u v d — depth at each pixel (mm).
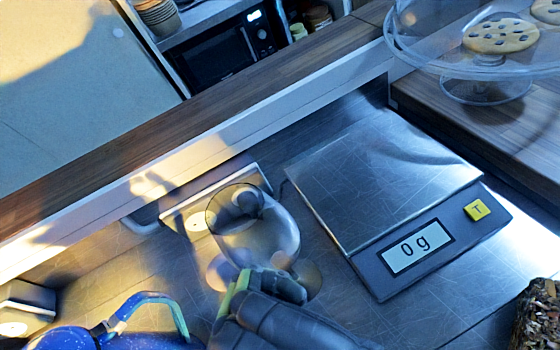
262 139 499
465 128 454
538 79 469
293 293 190
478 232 376
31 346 275
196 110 499
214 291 462
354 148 474
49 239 451
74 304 523
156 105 1346
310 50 511
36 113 1164
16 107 1123
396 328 363
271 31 1574
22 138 1203
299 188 457
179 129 479
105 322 294
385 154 449
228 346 150
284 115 485
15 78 1063
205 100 510
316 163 477
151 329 453
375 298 373
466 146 472
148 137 491
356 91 540
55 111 1188
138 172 442
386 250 379
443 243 374
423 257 372
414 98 524
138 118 1351
